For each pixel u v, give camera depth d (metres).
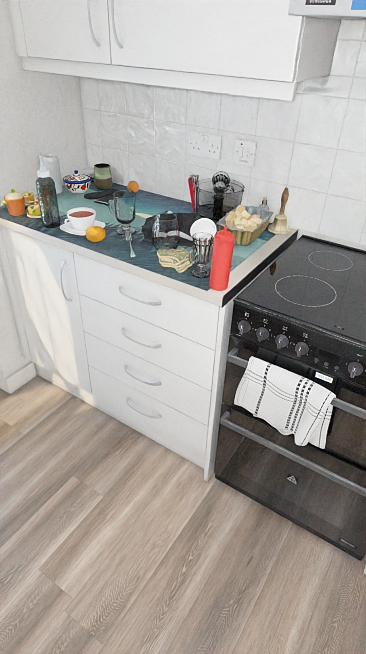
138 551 1.512
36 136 1.760
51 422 1.980
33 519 1.596
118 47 1.327
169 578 1.442
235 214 1.473
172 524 1.597
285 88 1.137
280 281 1.315
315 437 1.257
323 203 1.518
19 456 1.822
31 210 1.603
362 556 1.453
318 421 1.170
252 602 1.390
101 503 1.657
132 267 1.352
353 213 1.478
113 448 1.871
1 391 2.133
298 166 1.505
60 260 1.576
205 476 1.731
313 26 1.095
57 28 1.416
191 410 1.572
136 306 1.463
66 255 1.542
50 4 1.387
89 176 1.884
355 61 1.267
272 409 1.257
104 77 1.428
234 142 1.592
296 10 0.906
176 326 1.400
